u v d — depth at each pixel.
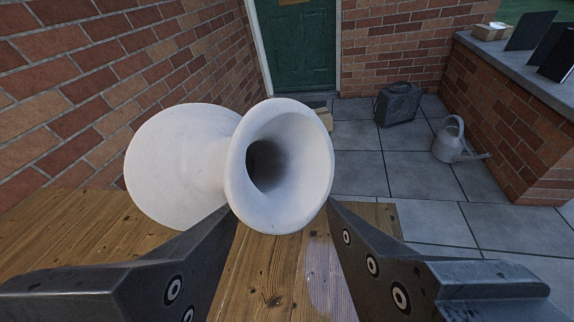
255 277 0.334
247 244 0.378
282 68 2.458
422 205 1.228
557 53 0.967
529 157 1.049
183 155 0.134
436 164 1.438
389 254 0.071
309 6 1.980
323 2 1.939
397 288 0.060
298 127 0.117
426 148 1.565
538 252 0.965
